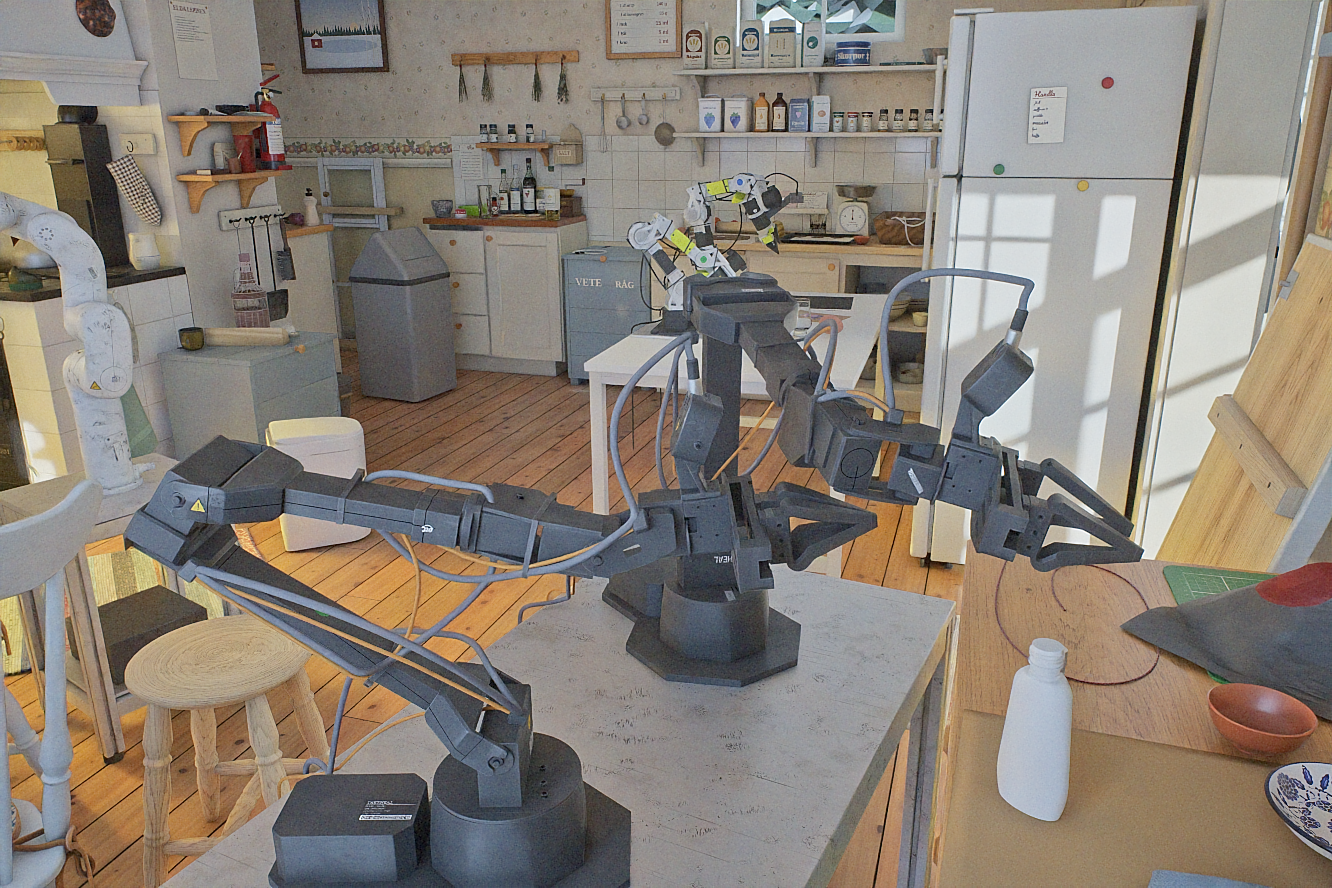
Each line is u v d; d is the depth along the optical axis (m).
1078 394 2.881
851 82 5.038
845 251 4.675
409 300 4.932
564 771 0.847
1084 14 2.599
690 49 5.078
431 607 2.950
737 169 5.329
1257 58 2.410
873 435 0.747
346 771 0.982
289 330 4.140
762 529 0.740
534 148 5.635
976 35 2.688
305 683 1.911
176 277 3.993
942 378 2.996
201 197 4.009
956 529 3.109
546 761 0.860
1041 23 2.634
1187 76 2.572
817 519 0.754
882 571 3.174
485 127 5.595
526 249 5.409
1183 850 0.716
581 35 5.376
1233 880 0.663
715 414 0.728
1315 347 1.273
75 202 3.916
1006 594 1.106
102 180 3.942
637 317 5.228
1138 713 0.882
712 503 0.758
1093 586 1.124
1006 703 0.899
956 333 2.934
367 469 4.136
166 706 1.657
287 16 5.860
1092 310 2.804
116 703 2.213
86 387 2.119
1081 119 2.672
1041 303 2.839
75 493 1.233
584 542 0.758
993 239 2.827
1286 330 1.399
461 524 0.755
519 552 0.768
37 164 4.097
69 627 2.348
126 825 2.036
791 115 5.039
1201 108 2.482
